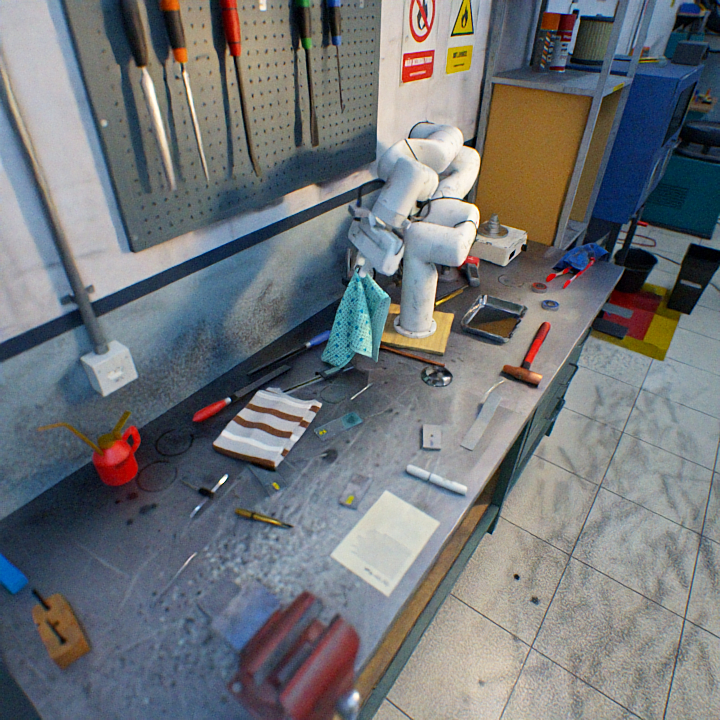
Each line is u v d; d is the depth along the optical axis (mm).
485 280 1698
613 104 1947
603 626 1647
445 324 1449
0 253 748
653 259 3404
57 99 731
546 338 1428
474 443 1090
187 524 915
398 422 1142
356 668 728
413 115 1534
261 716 664
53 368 890
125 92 791
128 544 879
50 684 698
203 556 865
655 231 4391
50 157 754
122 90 786
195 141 930
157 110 818
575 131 1720
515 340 1416
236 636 687
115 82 772
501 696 1476
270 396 1188
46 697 685
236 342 1268
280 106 1066
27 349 838
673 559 1846
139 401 1081
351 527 919
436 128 1246
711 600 1721
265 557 867
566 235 2126
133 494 964
